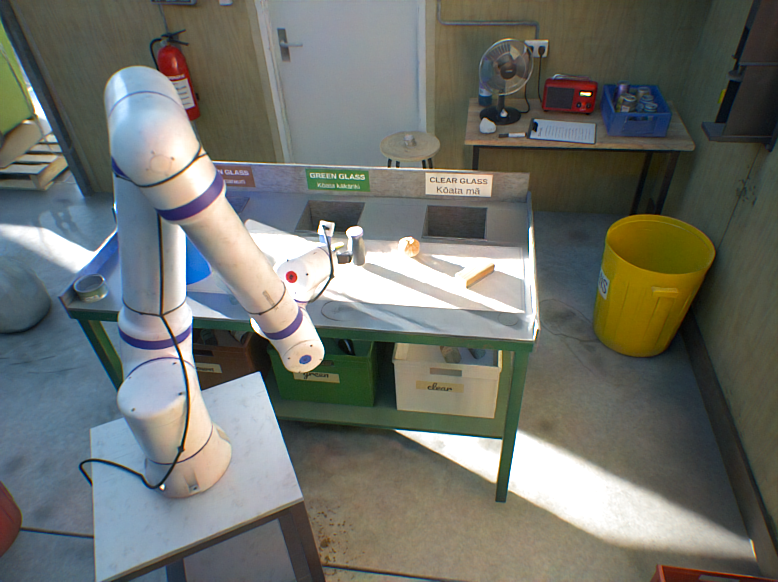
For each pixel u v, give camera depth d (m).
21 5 3.240
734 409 2.245
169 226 1.158
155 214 1.124
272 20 3.157
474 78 3.150
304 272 1.349
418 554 2.042
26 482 2.323
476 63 3.097
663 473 2.243
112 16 3.207
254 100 3.413
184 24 3.179
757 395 2.077
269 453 1.425
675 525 2.088
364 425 2.139
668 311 2.473
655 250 2.727
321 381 2.124
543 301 3.005
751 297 2.164
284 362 1.322
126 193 1.096
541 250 3.331
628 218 2.638
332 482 2.266
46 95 3.522
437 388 2.057
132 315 1.265
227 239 1.078
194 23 3.167
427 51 3.088
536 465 2.288
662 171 3.296
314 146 3.624
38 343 2.915
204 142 3.646
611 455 2.310
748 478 2.067
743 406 2.175
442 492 2.216
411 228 2.024
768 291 2.044
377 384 2.255
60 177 4.194
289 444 2.405
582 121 2.911
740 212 2.296
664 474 2.239
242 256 1.115
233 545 1.765
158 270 1.199
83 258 3.442
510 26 2.954
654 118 2.690
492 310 1.691
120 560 1.242
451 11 2.946
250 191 2.255
